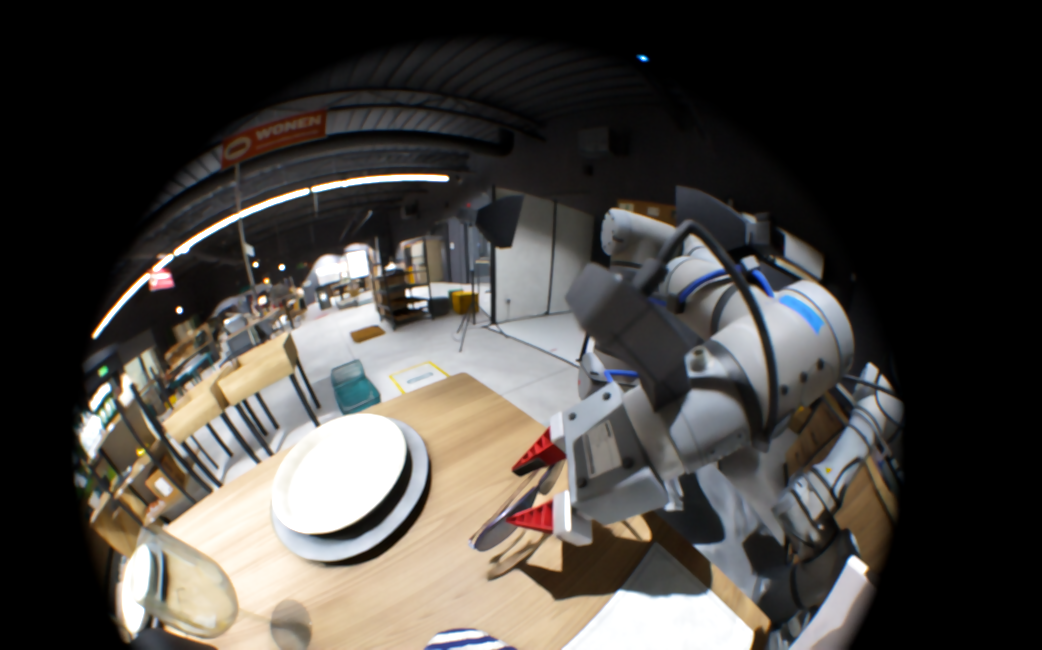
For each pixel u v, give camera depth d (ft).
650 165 4.645
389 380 6.816
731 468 3.986
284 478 0.906
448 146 6.918
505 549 0.833
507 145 7.883
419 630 0.610
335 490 0.963
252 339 6.220
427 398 1.561
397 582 0.730
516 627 0.624
